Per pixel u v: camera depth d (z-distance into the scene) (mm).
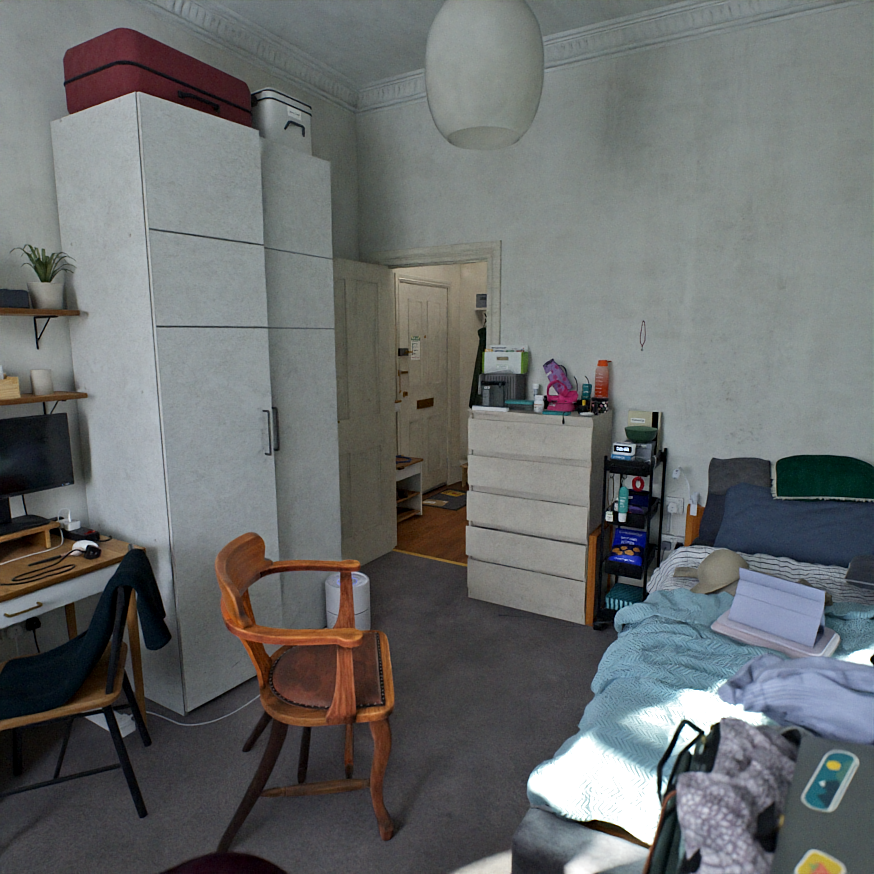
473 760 2148
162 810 1914
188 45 2797
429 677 2679
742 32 2764
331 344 2972
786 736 1114
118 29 2054
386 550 4192
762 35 2727
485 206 3535
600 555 3047
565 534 3111
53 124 2274
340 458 3712
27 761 2132
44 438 2242
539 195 3363
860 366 2725
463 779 2055
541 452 3128
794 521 2615
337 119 3741
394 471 4280
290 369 2739
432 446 5829
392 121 3765
